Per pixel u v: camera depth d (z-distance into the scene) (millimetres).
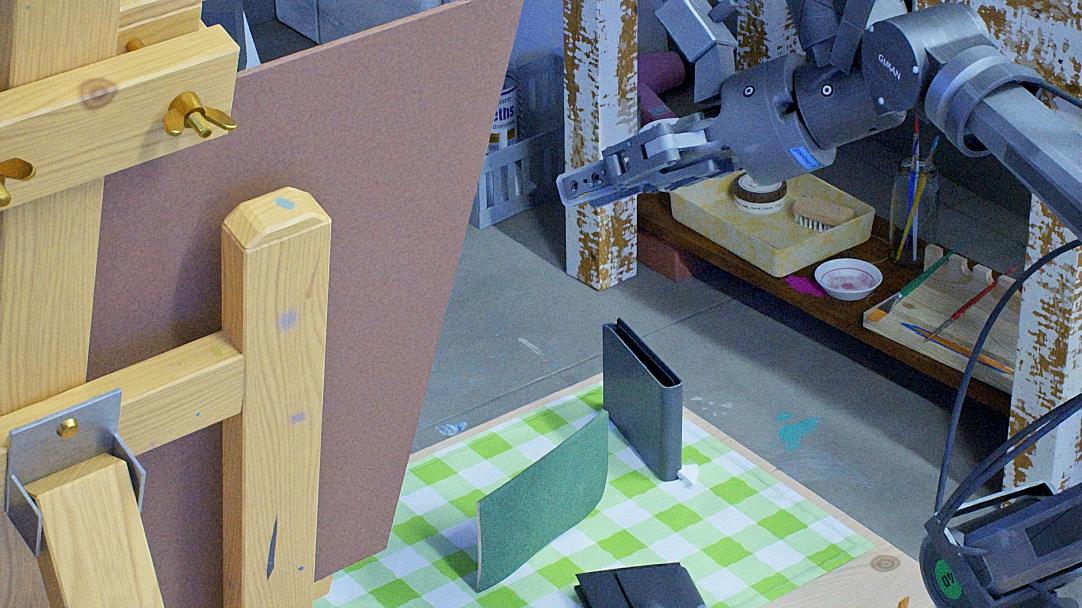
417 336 1216
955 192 3725
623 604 1647
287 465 1142
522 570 1710
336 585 1699
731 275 3518
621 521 1758
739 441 3148
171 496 1178
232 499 1153
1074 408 1295
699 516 1762
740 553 1723
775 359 3319
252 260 1006
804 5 1482
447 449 1842
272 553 1193
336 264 1124
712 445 1841
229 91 923
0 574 1093
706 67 1532
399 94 1059
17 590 1112
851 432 3162
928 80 1400
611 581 1669
